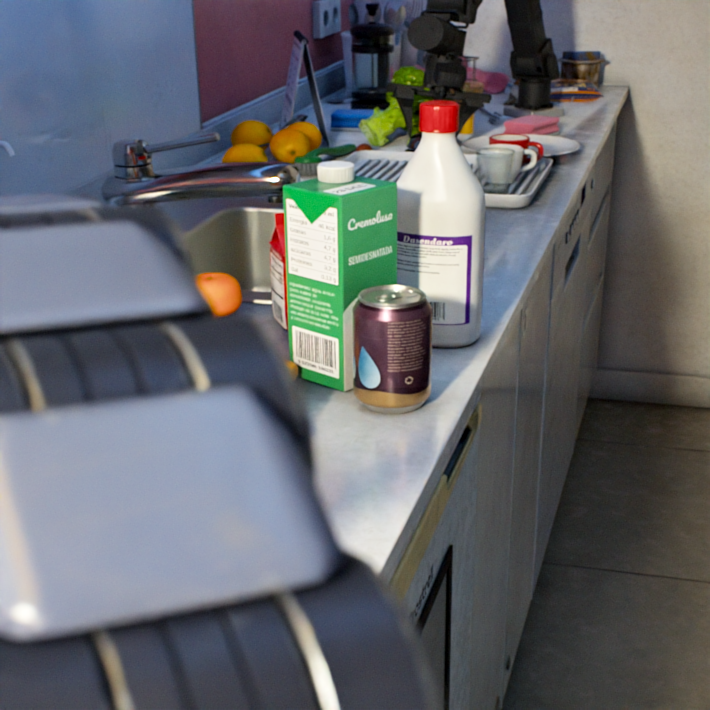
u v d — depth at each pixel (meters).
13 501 0.182
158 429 0.196
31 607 0.172
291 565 0.185
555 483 2.299
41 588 0.174
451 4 2.030
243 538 0.186
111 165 1.763
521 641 2.147
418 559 0.995
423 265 1.195
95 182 1.718
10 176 1.509
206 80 2.105
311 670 0.178
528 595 2.050
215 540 0.185
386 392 1.063
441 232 1.176
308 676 0.176
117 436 0.193
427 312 1.049
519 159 1.838
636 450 2.867
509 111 2.464
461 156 1.171
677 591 2.294
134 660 0.171
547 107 2.464
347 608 0.184
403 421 1.064
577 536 2.491
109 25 1.714
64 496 0.184
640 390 3.118
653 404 3.120
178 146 1.566
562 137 2.256
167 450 0.193
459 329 1.219
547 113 2.436
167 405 0.199
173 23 1.914
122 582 0.177
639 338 3.076
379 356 1.050
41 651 0.171
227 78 2.195
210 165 1.578
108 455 0.190
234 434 0.198
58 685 0.166
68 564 0.177
